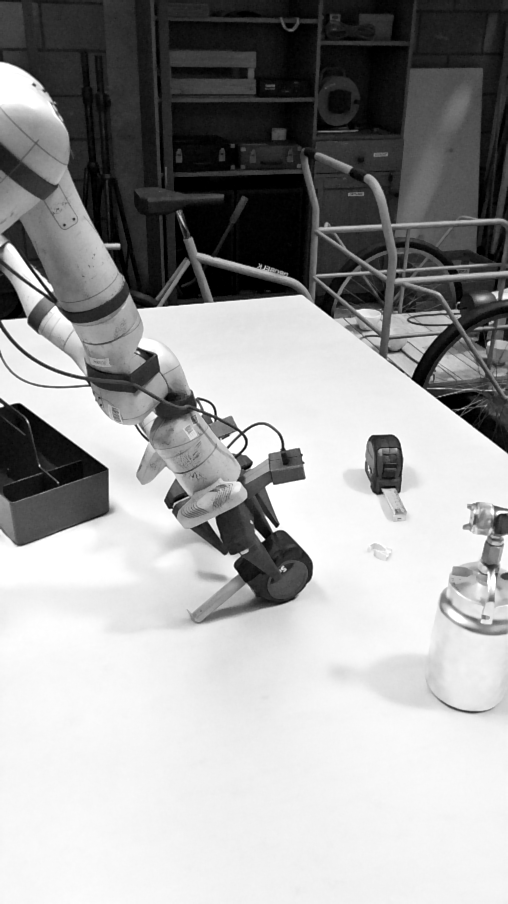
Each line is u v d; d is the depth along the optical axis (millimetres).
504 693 968
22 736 914
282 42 4392
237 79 4004
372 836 811
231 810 833
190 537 1267
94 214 4314
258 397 1743
